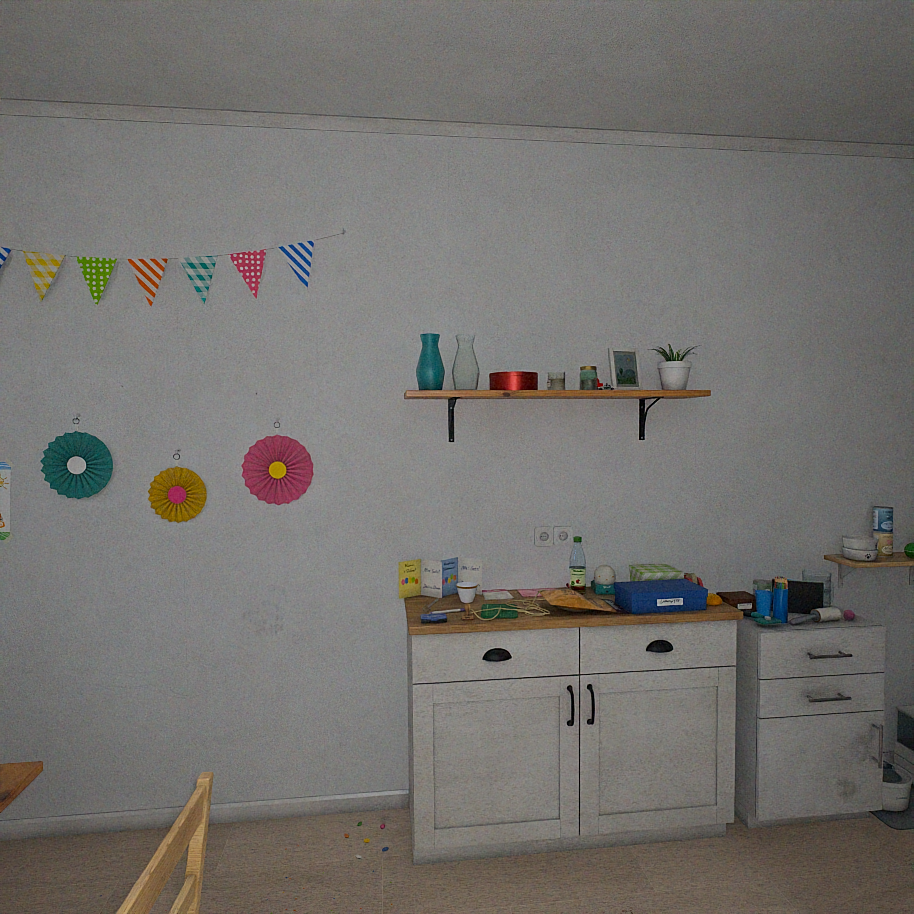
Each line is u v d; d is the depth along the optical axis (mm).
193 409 2494
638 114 2485
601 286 2673
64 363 2429
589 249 2659
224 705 2562
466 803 2270
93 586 2479
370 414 2579
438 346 2600
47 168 2390
